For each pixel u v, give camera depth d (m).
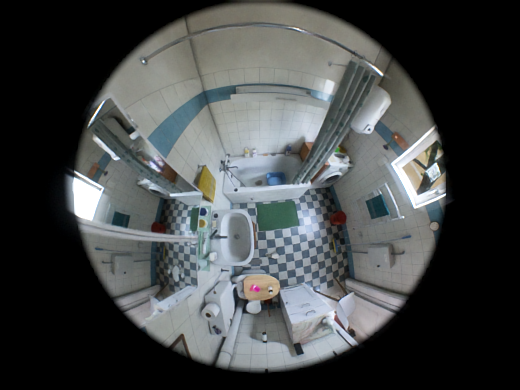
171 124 0.385
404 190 0.447
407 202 0.402
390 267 0.379
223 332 0.263
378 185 0.808
